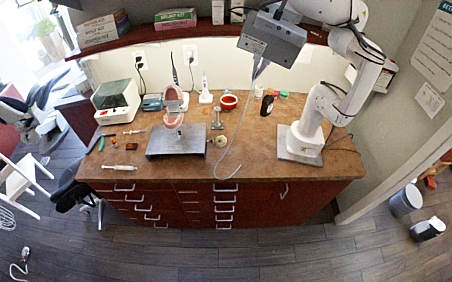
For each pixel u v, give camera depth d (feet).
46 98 5.684
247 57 2.693
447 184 5.047
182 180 2.273
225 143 2.405
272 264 4.213
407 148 2.292
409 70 1.950
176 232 4.714
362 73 1.109
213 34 1.727
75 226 4.721
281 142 2.462
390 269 3.732
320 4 0.679
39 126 5.656
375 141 3.146
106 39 1.780
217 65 2.830
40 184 5.538
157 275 4.106
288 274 4.050
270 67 2.825
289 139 2.349
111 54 2.501
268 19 0.770
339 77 2.824
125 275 4.064
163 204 3.156
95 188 2.688
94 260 4.218
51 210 4.973
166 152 2.251
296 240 4.505
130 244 4.514
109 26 1.662
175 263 4.279
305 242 4.458
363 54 1.026
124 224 4.814
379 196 3.043
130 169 2.285
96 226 4.753
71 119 4.028
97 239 4.546
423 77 1.701
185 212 3.500
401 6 1.426
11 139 6.296
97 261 4.210
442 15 1.013
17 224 4.589
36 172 5.858
